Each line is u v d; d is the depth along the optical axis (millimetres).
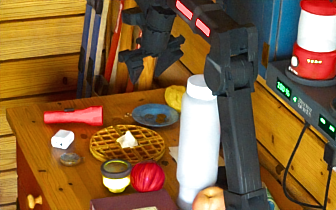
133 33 2850
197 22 1690
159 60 1967
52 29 2991
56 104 2292
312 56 1650
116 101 2327
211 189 1822
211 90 1661
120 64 2685
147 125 2217
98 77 2837
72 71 3087
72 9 2987
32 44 2987
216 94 1683
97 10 2755
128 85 2645
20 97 3063
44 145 2100
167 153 2098
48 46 3012
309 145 1897
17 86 3033
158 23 1833
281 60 1839
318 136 1881
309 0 1629
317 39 1639
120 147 2075
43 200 2070
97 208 1827
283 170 2028
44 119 2180
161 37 1858
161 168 1915
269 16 1794
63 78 3086
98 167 2023
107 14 3030
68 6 2977
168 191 1949
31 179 2166
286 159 2000
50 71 3055
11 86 3024
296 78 1675
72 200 1896
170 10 1841
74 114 2180
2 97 3029
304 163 1926
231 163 1680
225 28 1624
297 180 1989
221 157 2093
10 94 3036
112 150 2060
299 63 1671
